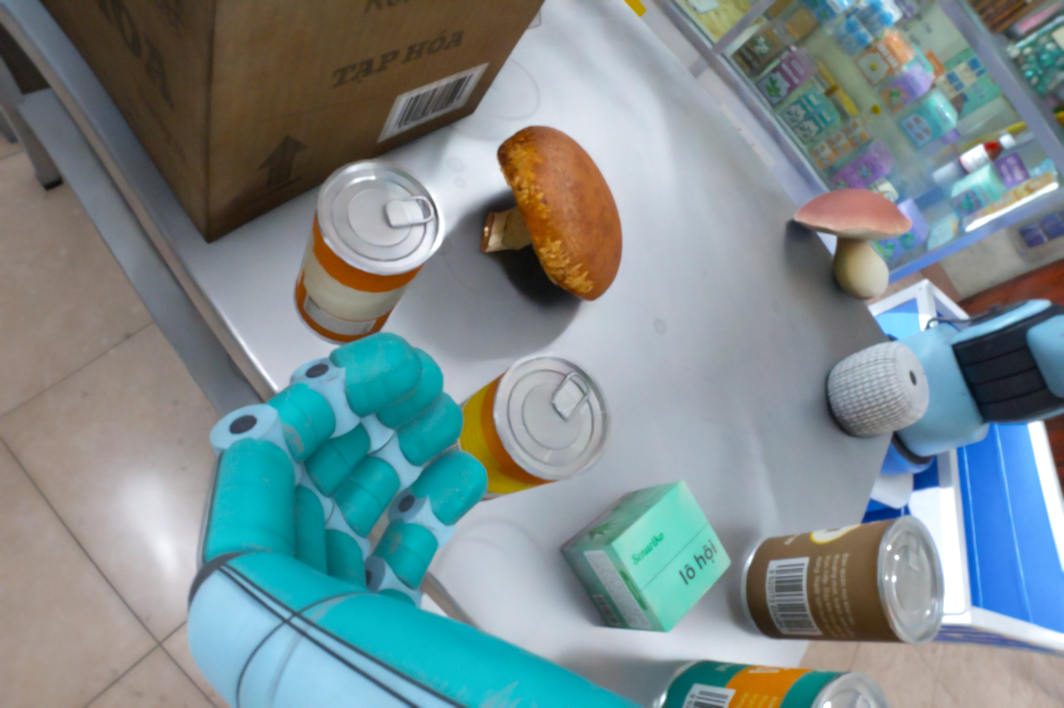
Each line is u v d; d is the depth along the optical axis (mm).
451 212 357
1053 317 515
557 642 291
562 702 51
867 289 517
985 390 566
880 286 515
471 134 388
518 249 356
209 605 70
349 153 310
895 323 905
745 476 397
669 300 421
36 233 854
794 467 426
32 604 688
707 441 391
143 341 896
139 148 274
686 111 529
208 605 70
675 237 450
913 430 631
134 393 861
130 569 767
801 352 480
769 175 562
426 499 182
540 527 311
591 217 305
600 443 246
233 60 176
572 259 307
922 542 307
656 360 394
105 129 267
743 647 345
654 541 280
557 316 367
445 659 56
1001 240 2167
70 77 266
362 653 58
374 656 58
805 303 510
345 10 197
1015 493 960
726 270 467
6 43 860
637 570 270
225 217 266
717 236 478
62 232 877
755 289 478
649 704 301
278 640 63
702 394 404
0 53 850
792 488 417
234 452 107
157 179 274
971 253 2288
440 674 54
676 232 453
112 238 727
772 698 245
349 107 265
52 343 816
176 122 216
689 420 390
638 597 271
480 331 337
